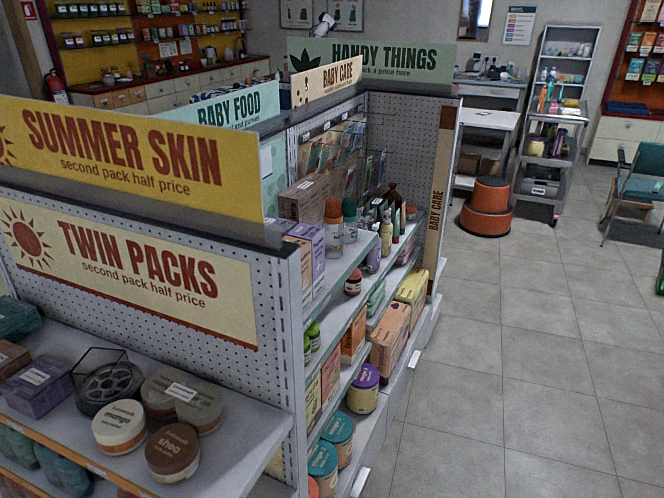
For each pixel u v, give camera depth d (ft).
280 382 3.043
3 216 3.621
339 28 20.629
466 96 19.664
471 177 14.836
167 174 2.694
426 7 18.787
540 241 12.235
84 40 15.345
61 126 2.903
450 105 6.386
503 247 11.934
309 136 5.373
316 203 4.747
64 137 2.939
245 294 2.817
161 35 17.535
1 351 3.377
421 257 7.688
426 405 7.367
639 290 10.263
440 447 6.694
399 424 7.041
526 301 9.862
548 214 13.722
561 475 6.331
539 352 8.473
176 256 2.936
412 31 19.420
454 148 6.686
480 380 7.850
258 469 2.806
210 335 3.169
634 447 6.734
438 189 6.997
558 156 12.277
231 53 20.947
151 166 2.720
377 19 19.802
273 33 22.114
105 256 3.274
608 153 17.096
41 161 3.156
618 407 7.374
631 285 10.435
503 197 12.092
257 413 3.150
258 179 2.421
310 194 4.573
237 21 22.133
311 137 5.425
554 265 11.168
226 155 2.440
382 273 5.630
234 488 2.678
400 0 19.083
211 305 3.010
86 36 15.379
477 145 19.812
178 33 18.952
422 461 6.493
